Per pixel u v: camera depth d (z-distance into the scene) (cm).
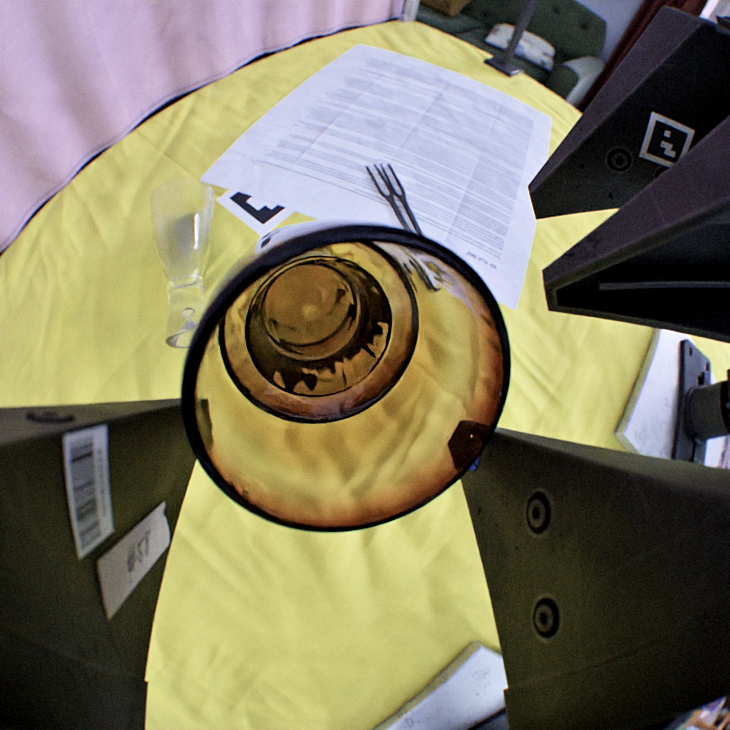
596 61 107.6
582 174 8.2
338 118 37.4
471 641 24.1
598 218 38.4
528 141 40.7
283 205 32.8
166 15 23.1
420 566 25.7
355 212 33.4
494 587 6.8
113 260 29.6
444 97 41.3
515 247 34.6
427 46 46.9
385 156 36.1
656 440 29.0
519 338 31.8
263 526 25.4
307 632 23.3
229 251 31.0
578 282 7.7
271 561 24.7
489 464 8.2
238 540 24.8
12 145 19.9
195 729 18.3
